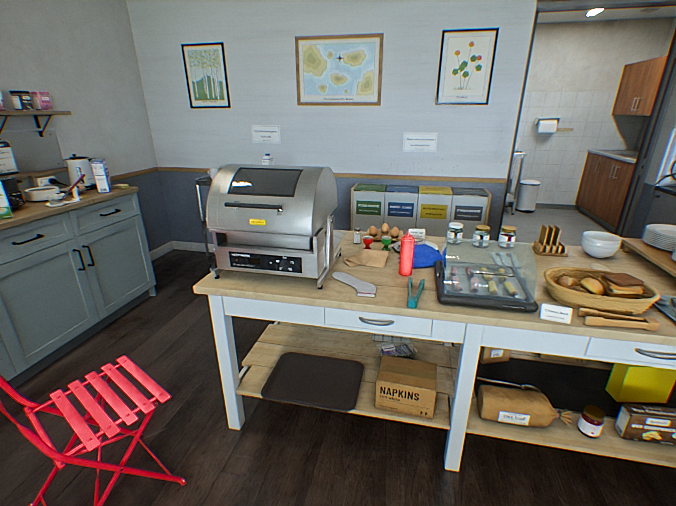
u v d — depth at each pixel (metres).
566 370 1.714
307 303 1.297
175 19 3.020
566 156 5.163
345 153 3.129
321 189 1.324
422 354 1.830
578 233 4.370
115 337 2.370
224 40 2.998
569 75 4.810
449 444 1.442
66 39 2.569
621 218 3.112
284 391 1.584
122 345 2.290
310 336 1.977
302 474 1.477
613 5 2.532
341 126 3.053
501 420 1.415
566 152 5.144
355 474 1.477
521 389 1.457
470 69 2.693
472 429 1.400
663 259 1.463
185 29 3.032
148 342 2.319
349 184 3.222
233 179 1.325
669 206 2.574
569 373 1.695
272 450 1.581
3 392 1.884
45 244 1.977
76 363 2.126
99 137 2.895
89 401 1.285
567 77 4.823
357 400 1.540
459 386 1.330
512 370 1.715
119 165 3.110
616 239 1.638
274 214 1.258
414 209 2.879
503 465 1.514
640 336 1.085
